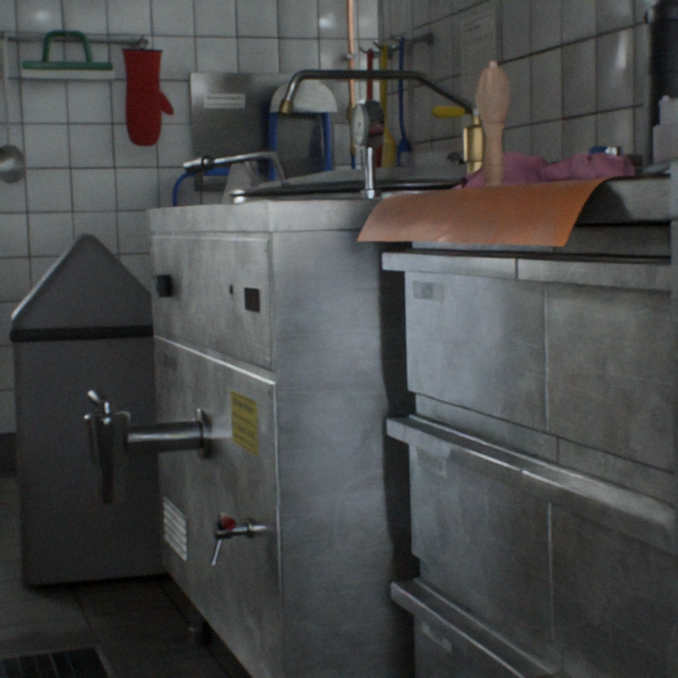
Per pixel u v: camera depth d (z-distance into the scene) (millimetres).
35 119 4931
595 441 1475
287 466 2024
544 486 1520
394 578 2085
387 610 2085
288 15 5176
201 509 2548
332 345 2032
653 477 1391
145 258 5078
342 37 5243
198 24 5080
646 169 1512
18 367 3376
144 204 5064
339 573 2059
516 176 1944
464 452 1730
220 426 2364
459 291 1805
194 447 2467
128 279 3411
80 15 4954
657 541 1301
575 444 1545
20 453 3394
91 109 4987
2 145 4905
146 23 5023
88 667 2836
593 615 1502
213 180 5006
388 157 3906
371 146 2081
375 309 2048
